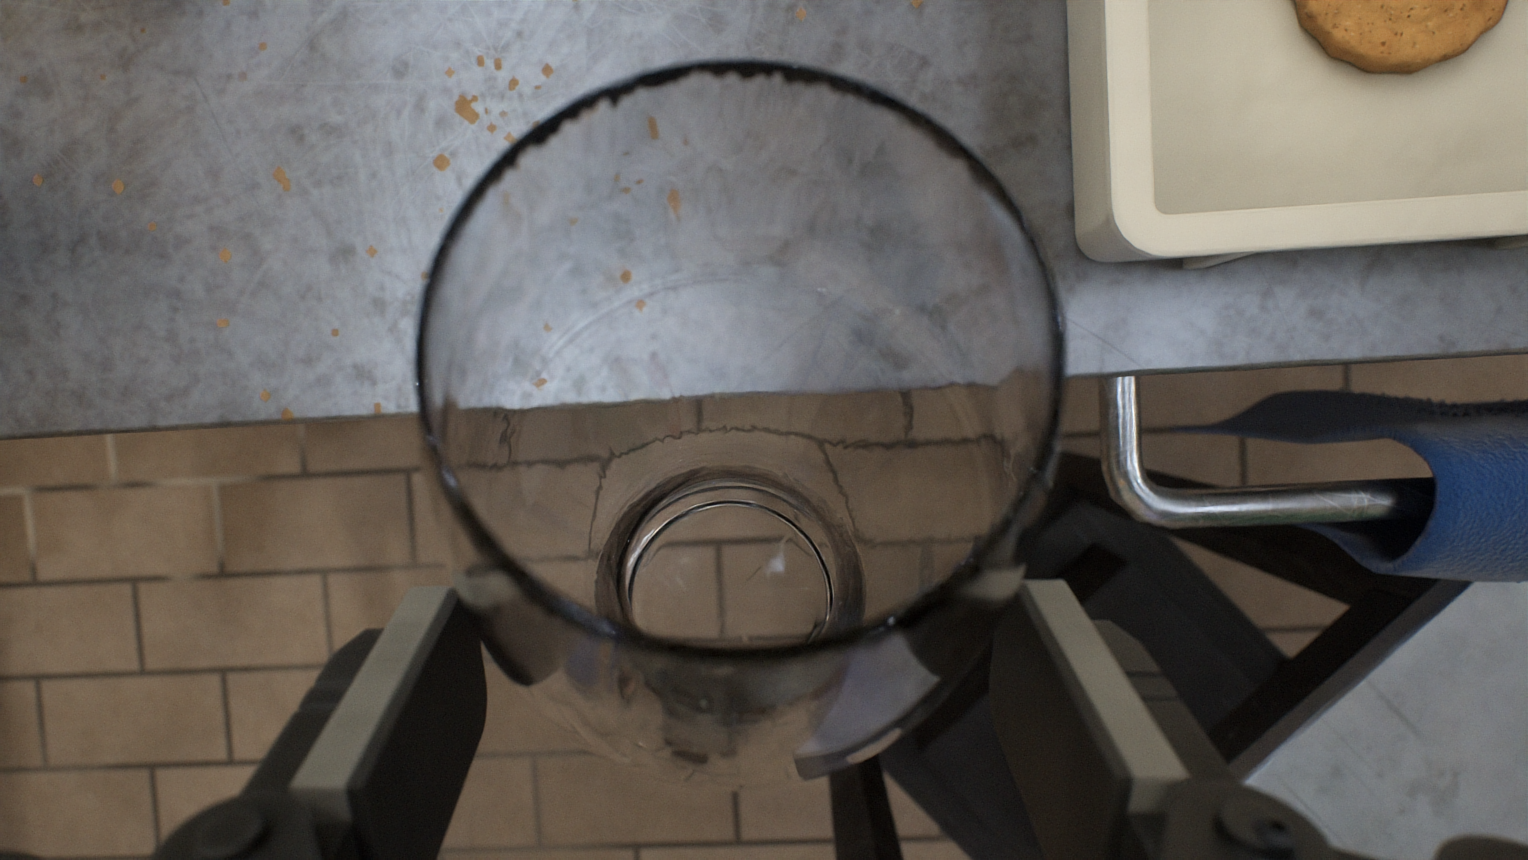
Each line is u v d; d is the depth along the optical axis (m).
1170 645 0.823
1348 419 0.360
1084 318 0.247
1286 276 0.244
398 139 0.256
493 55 0.253
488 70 0.254
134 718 1.231
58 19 0.261
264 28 0.257
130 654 1.226
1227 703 0.823
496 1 0.252
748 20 0.249
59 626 1.230
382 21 0.255
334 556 1.200
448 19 0.254
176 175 0.261
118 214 0.263
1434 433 0.267
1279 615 1.128
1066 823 0.095
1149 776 0.083
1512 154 0.234
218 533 1.208
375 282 0.259
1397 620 0.408
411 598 0.112
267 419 0.264
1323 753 0.401
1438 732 0.397
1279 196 0.238
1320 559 0.489
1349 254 0.242
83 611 1.227
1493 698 0.395
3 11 0.261
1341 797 0.401
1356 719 0.399
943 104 0.247
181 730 1.227
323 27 0.256
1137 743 0.087
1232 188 0.238
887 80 0.247
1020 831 0.841
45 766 1.243
